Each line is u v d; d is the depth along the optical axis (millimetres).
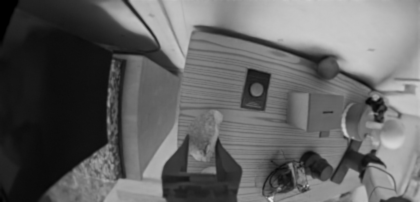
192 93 272
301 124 293
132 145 313
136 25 236
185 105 271
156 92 463
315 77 354
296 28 226
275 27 239
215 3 180
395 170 935
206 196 140
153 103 445
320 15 169
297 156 378
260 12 196
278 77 322
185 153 178
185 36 323
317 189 435
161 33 297
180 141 279
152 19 220
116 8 152
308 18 186
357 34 183
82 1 91
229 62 283
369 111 347
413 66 188
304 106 281
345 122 388
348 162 425
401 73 249
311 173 334
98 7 128
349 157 425
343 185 489
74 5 87
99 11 141
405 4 75
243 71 296
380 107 387
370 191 238
